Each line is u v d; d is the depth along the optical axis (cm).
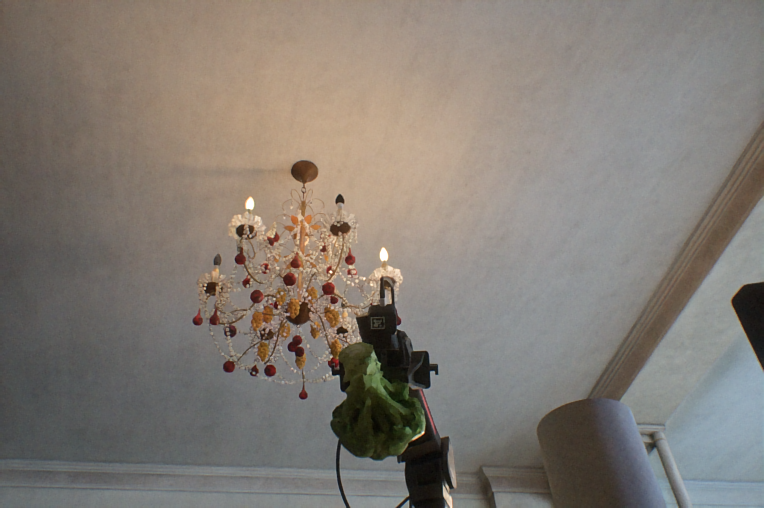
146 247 337.3
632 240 346.1
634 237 344.6
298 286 255.3
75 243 333.7
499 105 286.8
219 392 427.7
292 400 437.0
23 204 315.2
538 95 284.0
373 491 501.8
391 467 503.9
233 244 338.0
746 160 309.2
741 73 280.1
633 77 279.6
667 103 289.1
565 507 78.1
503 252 348.8
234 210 322.4
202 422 451.5
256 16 255.4
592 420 81.6
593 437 80.1
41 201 314.3
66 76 270.1
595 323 392.5
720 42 269.9
